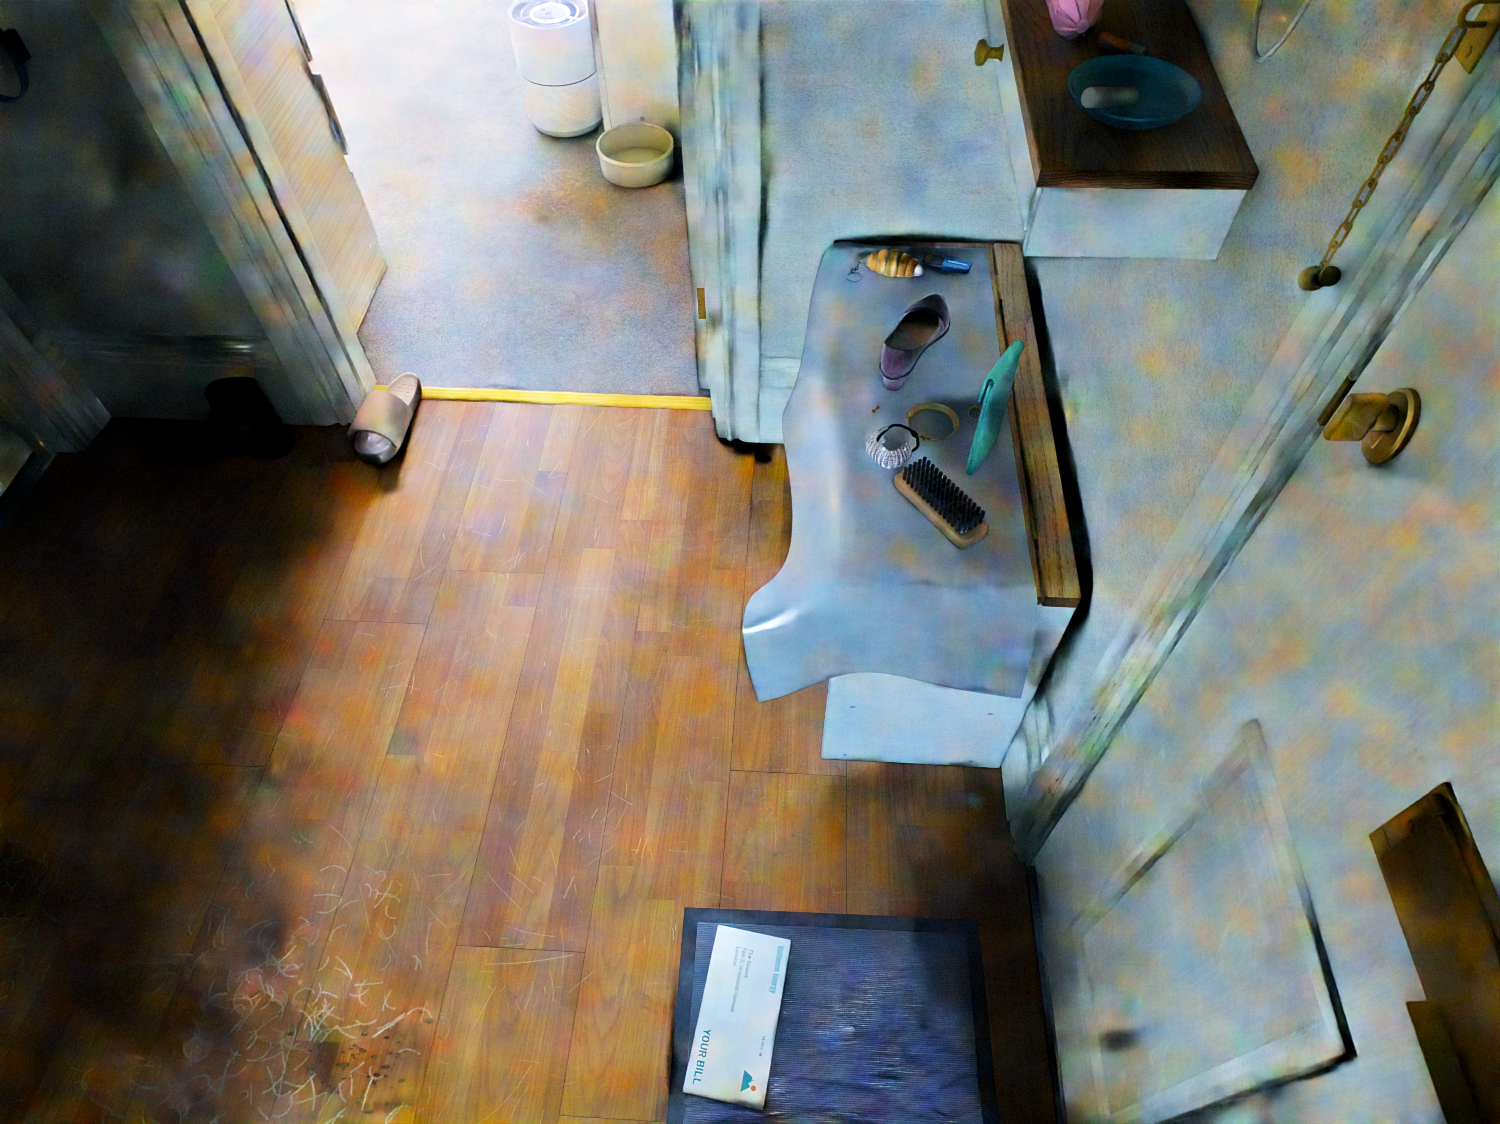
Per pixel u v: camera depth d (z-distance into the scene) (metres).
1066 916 1.258
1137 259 1.098
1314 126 0.733
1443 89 0.562
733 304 1.736
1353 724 0.646
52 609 1.776
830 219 1.599
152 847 1.506
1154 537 1.006
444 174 2.619
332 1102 1.294
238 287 1.795
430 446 2.013
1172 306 0.988
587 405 2.081
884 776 1.559
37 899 1.461
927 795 1.539
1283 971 0.723
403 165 2.647
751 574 1.805
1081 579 1.250
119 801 1.552
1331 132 0.709
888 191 1.552
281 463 1.988
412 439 2.025
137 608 1.775
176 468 1.982
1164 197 0.845
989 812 1.521
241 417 1.895
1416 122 0.584
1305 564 0.713
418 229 2.471
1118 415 1.135
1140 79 0.891
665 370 2.146
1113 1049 1.071
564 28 2.482
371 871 1.477
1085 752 1.169
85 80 1.495
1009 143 0.981
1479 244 0.551
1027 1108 1.279
